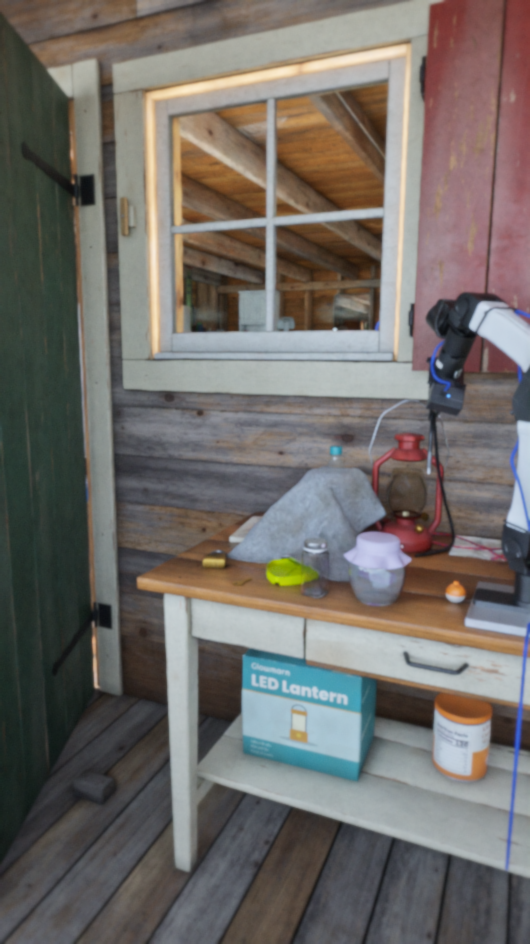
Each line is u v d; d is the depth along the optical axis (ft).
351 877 4.816
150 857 4.997
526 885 4.752
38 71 5.458
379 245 18.686
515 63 4.488
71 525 6.458
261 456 6.212
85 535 6.941
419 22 4.969
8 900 4.595
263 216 15.670
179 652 4.512
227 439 6.339
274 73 5.553
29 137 5.273
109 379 6.729
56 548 6.019
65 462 6.255
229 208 13.912
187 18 5.807
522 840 4.314
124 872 4.850
